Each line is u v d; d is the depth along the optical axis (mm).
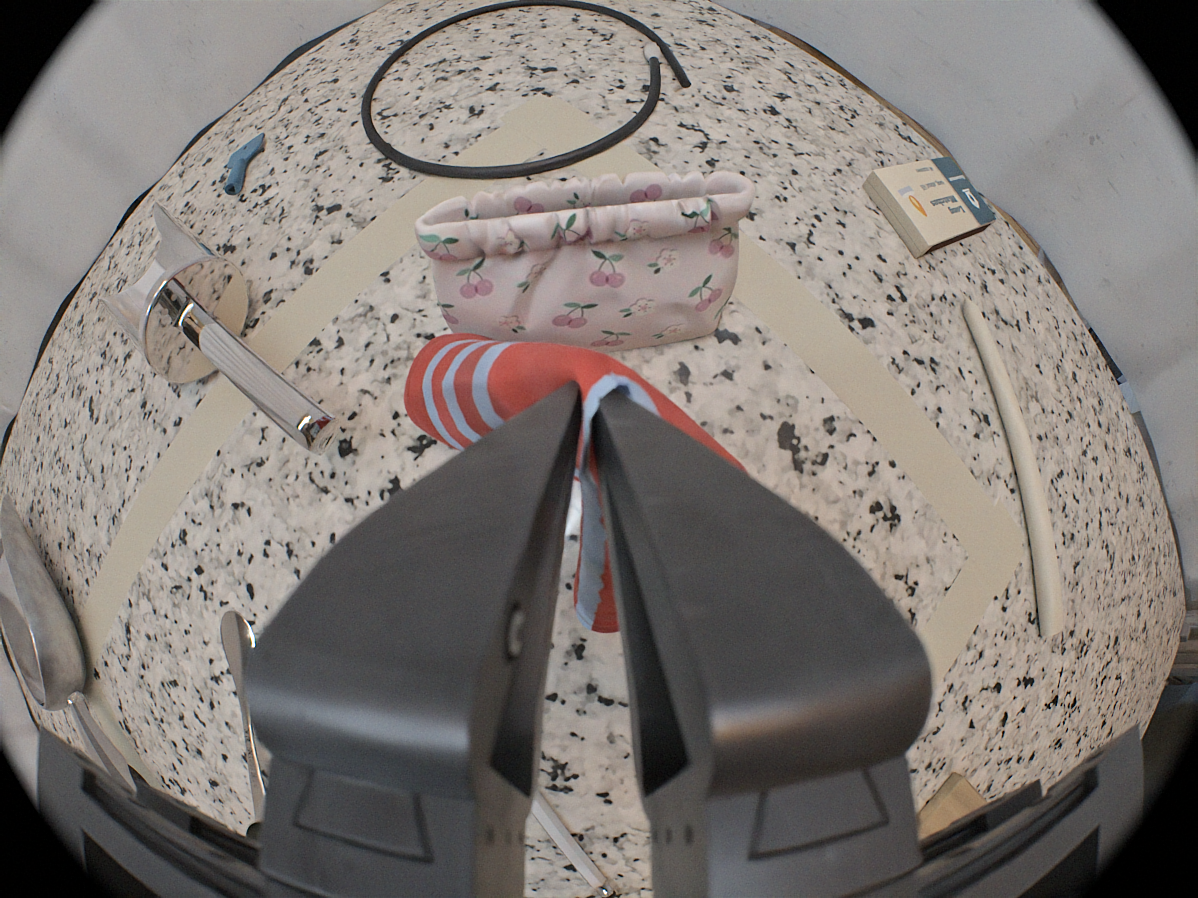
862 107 302
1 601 140
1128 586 222
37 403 242
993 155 252
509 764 61
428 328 253
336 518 232
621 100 290
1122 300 216
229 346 192
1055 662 214
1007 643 219
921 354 256
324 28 318
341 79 302
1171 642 202
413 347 251
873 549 233
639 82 295
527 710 62
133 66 164
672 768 62
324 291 258
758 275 262
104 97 154
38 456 232
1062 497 239
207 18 190
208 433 240
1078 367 260
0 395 201
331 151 282
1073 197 214
